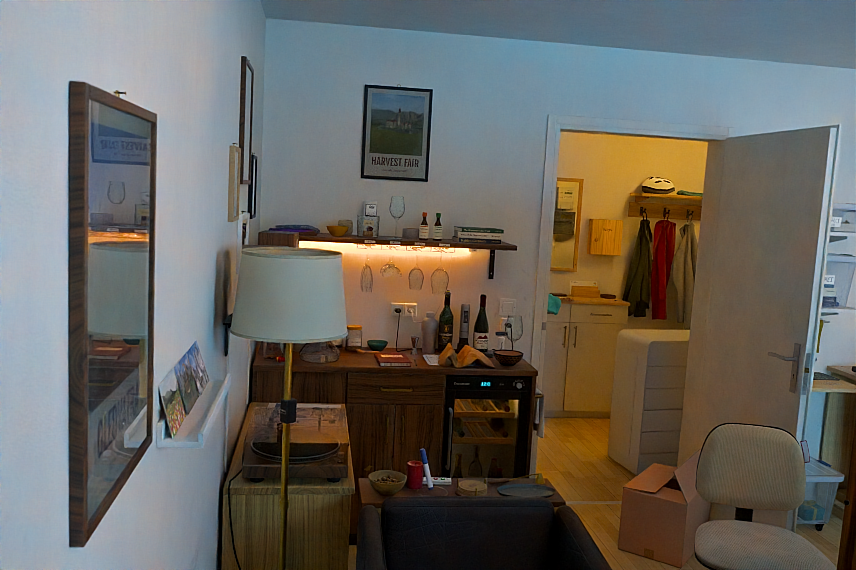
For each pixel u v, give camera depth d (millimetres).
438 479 2627
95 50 973
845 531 2049
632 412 4849
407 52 3892
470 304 4098
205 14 1861
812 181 3362
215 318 2270
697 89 4128
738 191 3954
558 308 5894
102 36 1002
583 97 4046
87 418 934
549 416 6079
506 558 2387
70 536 936
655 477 3939
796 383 3422
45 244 820
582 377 6024
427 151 3949
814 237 3331
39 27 778
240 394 3169
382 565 2051
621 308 6000
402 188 3972
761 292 3717
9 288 727
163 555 1571
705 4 3070
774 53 3946
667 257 6324
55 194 846
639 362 4790
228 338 2561
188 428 1541
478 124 3986
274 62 3808
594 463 5079
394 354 3789
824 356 4429
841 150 4287
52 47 818
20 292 755
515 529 2391
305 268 2096
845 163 4300
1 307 710
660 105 4110
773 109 4202
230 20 2360
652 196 6040
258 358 3630
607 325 6001
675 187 6318
